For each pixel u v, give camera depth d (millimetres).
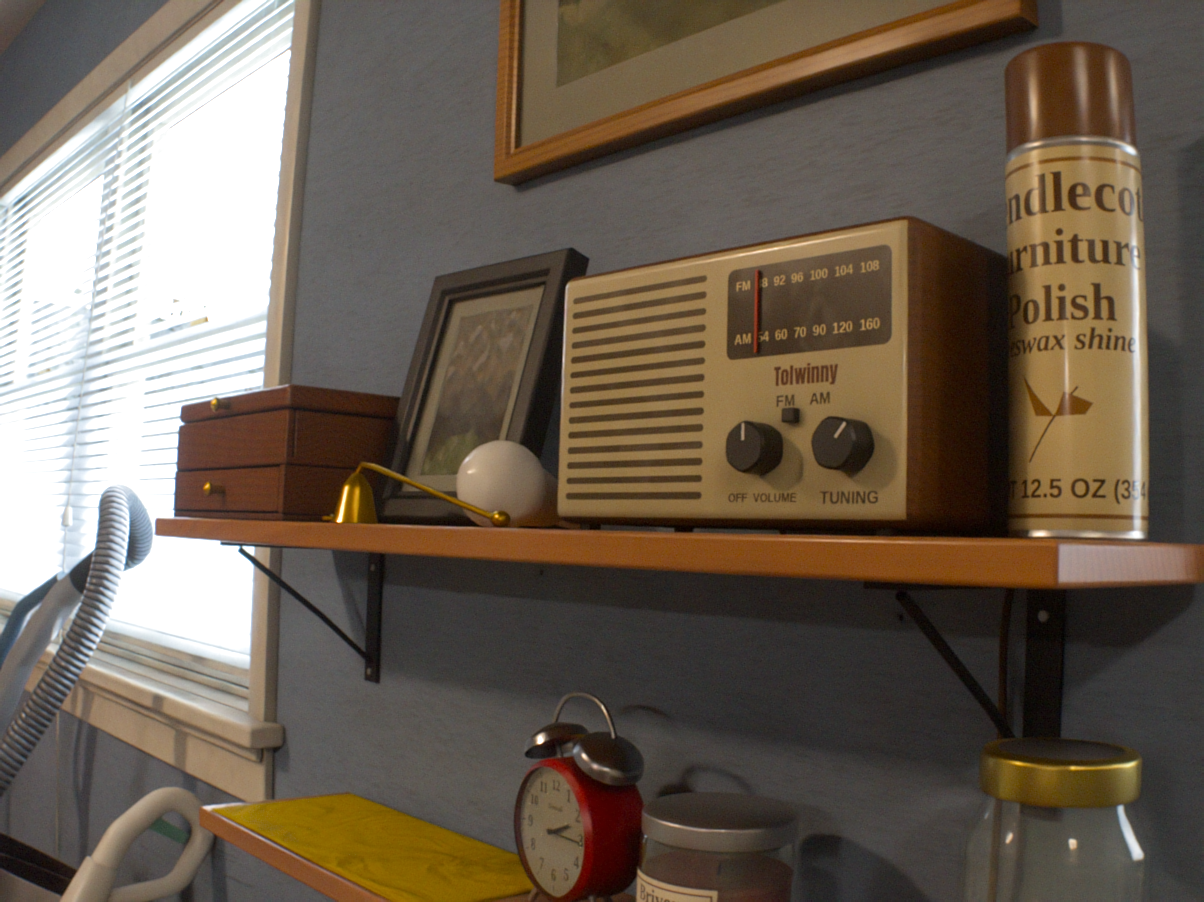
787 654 759
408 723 1077
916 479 523
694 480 611
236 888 1328
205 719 1310
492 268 942
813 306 565
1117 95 524
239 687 1443
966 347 558
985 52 681
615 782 732
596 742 747
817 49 755
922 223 536
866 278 545
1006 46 670
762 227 805
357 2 1273
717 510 599
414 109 1157
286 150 1334
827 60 744
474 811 993
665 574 847
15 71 2532
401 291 1144
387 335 1156
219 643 1424
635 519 643
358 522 843
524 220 1005
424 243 1120
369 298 1189
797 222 782
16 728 1320
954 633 670
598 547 616
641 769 745
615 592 884
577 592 916
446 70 1120
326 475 931
